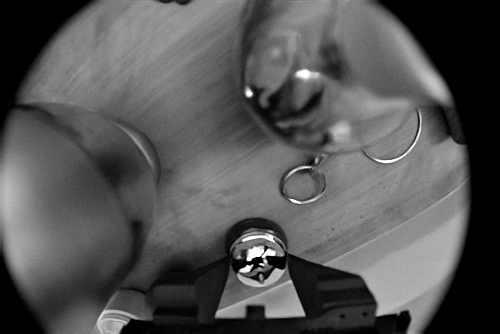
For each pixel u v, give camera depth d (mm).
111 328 217
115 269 82
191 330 119
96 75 151
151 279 235
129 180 96
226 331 94
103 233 74
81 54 144
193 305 126
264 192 191
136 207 98
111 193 82
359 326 102
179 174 184
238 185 188
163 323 123
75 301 63
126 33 140
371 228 206
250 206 196
